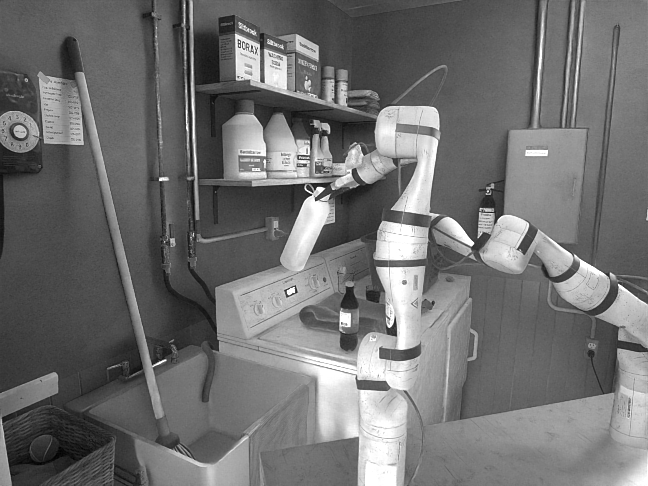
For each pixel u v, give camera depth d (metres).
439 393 1.856
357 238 2.783
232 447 1.034
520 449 1.005
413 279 0.764
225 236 1.737
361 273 2.417
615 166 2.074
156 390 1.187
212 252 1.707
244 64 1.520
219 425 1.619
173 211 1.514
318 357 1.402
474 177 2.393
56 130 1.132
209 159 1.646
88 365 1.276
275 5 1.915
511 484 0.891
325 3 2.293
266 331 1.615
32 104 1.009
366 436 0.820
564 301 2.269
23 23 1.035
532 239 0.866
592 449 1.001
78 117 1.181
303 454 0.987
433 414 1.790
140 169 1.378
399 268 0.759
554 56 2.125
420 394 1.558
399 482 0.832
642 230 2.059
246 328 1.544
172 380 1.448
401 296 0.762
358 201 2.742
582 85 2.088
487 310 2.465
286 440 1.224
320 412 1.429
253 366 1.494
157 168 1.436
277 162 1.737
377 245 0.792
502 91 2.261
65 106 1.147
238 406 1.557
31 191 1.092
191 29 1.481
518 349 2.415
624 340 1.020
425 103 2.458
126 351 1.391
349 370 1.352
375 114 2.425
